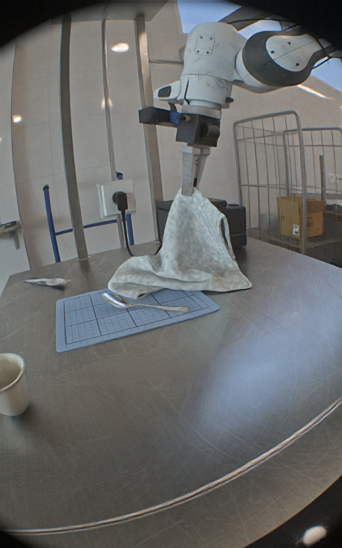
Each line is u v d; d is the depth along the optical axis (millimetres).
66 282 567
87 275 594
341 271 480
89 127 1163
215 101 329
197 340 329
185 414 222
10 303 490
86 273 608
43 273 650
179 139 381
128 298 455
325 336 296
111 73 1074
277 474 148
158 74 1171
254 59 236
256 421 203
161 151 1365
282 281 464
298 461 154
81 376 281
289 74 234
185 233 471
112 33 946
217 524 118
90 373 285
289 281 461
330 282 438
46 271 663
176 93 345
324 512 100
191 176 420
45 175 1165
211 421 211
